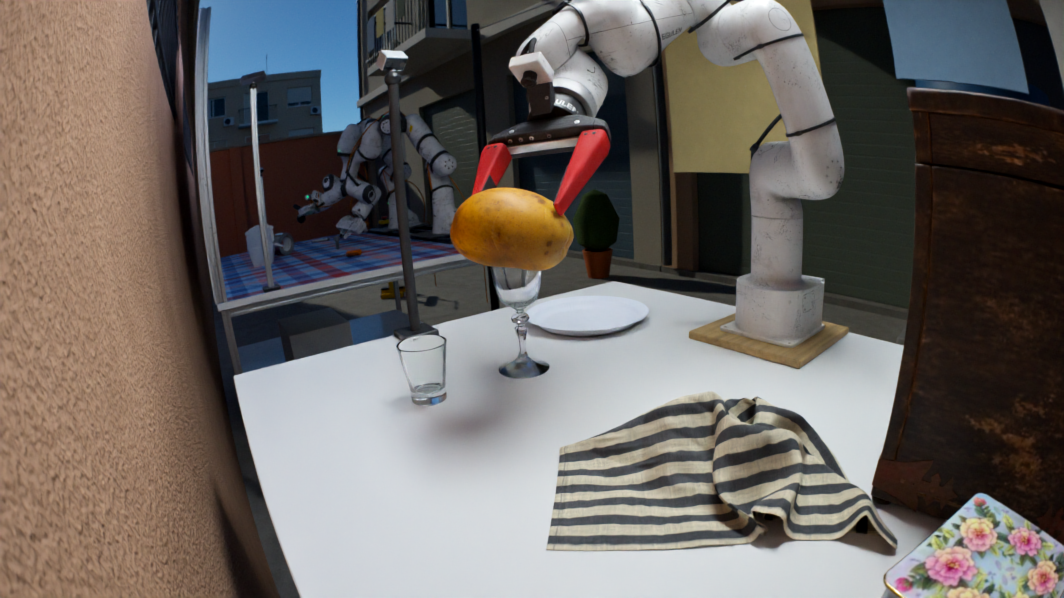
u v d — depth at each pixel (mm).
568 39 533
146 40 563
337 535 366
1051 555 129
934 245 268
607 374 658
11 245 123
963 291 255
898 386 309
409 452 495
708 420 426
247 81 1392
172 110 1514
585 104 546
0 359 103
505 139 550
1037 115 172
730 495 357
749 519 332
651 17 550
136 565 205
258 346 2998
